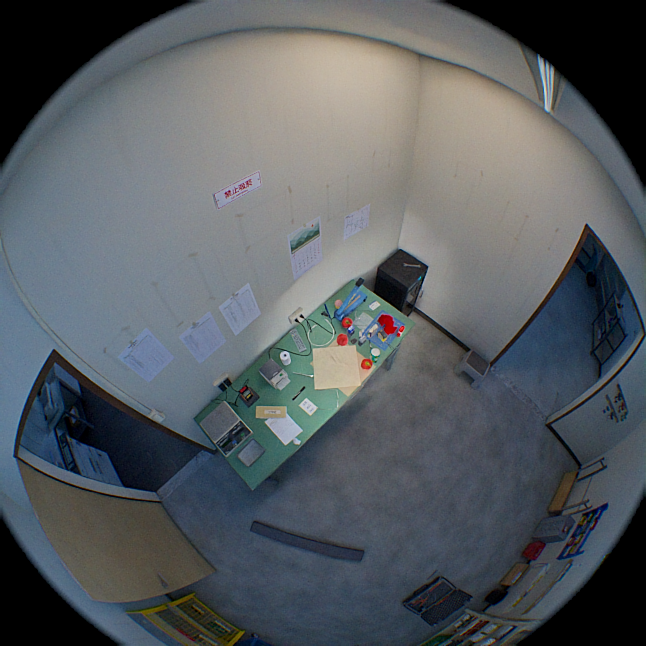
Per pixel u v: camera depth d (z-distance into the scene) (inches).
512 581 42.36
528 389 102.22
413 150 67.79
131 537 46.53
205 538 78.10
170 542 64.12
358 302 85.62
